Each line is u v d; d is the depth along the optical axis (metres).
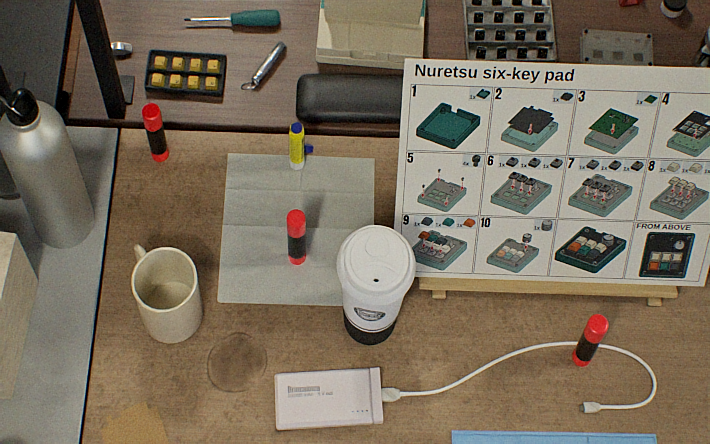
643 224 1.456
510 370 1.468
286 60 1.688
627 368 1.473
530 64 1.332
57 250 1.524
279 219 1.551
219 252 1.529
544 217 1.451
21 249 1.420
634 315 1.505
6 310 1.382
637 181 1.420
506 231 1.464
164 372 1.455
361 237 1.349
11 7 1.715
